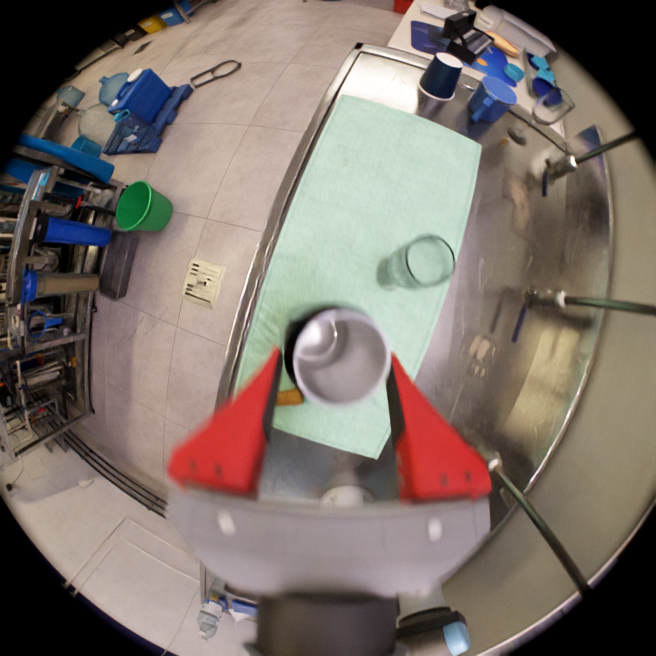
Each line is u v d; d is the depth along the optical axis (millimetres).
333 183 438
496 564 306
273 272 466
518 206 422
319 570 64
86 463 1204
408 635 147
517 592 202
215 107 1117
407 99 397
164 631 412
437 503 96
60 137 1107
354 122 415
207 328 1314
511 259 441
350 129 418
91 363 1397
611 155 216
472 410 491
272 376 147
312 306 178
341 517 81
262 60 1044
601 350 294
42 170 511
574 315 365
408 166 426
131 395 1407
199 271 1347
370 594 57
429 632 140
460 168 419
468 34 301
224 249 1251
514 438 443
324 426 505
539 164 398
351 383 203
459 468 100
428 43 359
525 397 458
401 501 108
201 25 915
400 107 403
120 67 967
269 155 1169
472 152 410
